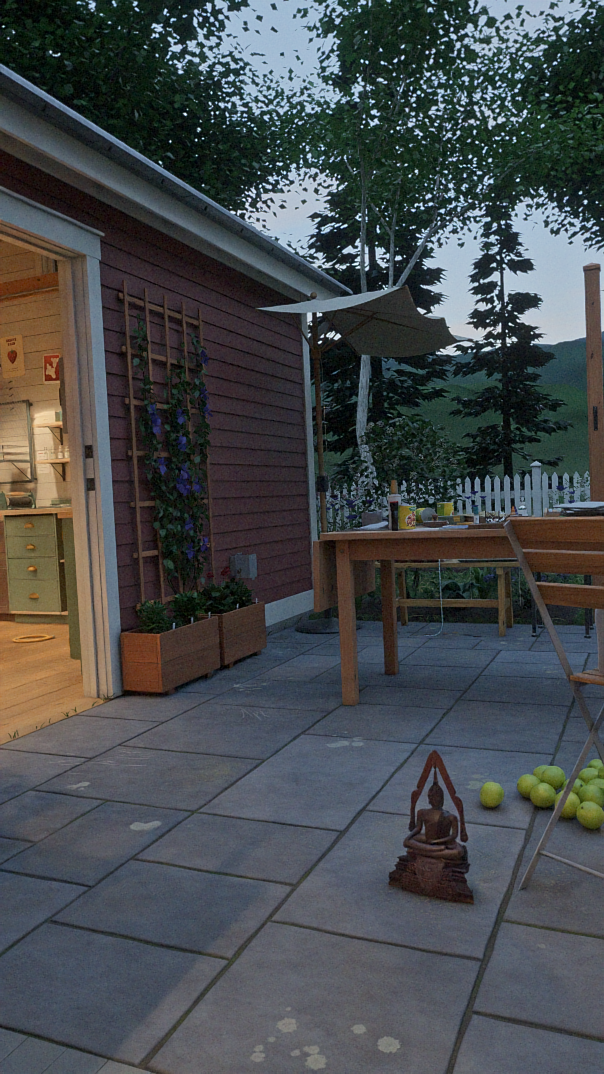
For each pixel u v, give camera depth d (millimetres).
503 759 2624
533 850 1959
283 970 1508
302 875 1889
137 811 2325
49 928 1700
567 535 1650
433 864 1757
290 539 5615
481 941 1575
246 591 4969
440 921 1654
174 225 4285
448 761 2631
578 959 1500
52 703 3659
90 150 3317
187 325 4401
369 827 2138
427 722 3086
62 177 3462
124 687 3723
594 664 3942
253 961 1542
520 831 2070
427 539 3208
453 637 4841
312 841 2069
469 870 1871
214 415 4660
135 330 3848
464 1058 1253
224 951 1581
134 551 3902
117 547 3782
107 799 2437
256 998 1428
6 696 3840
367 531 3334
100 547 3658
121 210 3859
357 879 1853
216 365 4692
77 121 3184
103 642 3680
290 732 3035
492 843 2008
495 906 1704
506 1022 1340
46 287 5845
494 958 1516
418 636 4928
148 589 4005
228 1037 1328
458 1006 1379
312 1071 1240
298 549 5722
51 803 2418
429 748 2774
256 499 5137
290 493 5614
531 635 4751
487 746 2764
